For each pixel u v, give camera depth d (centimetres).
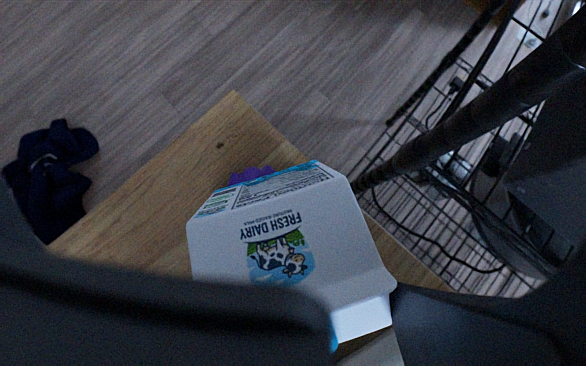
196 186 43.3
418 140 30.9
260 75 146.1
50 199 125.6
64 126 144.6
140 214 42.1
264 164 43.7
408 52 141.1
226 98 49.4
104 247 40.1
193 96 145.2
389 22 149.9
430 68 135.6
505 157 48.9
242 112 48.0
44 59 164.7
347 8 156.9
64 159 134.7
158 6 172.1
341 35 150.3
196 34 160.9
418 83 133.2
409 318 8.0
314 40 151.0
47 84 157.0
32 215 117.4
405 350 7.9
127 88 151.0
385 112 129.5
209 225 11.7
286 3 163.0
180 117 141.0
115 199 43.5
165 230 40.6
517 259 46.0
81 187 124.0
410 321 7.9
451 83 72.8
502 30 35.6
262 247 10.7
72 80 156.6
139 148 136.0
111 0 178.3
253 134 46.1
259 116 47.3
